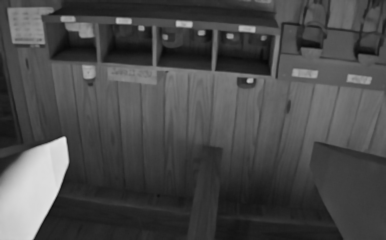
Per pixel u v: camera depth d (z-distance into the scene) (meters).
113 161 2.273
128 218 2.033
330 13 1.619
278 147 2.092
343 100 1.894
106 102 2.070
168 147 2.170
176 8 1.741
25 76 2.046
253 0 1.682
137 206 1.984
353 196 0.096
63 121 2.169
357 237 0.094
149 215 2.000
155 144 2.170
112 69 1.794
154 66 1.674
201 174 1.889
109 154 2.249
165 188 2.329
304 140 2.042
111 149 2.229
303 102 1.929
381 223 0.084
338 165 0.104
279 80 1.885
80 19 1.591
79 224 2.071
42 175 0.100
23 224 0.091
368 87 1.819
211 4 1.715
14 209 0.086
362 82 1.806
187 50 1.865
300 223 1.912
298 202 2.265
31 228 0.095
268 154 2.114
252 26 1.524
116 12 1.709
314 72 1.814
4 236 0.082
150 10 1.759
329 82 1.834
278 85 1.899
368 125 1.948
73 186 2.377
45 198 0.103
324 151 0.113
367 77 1.789
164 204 2.277
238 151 2.127
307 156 2.091
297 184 2.197
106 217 2.052
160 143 2.162
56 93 2.078
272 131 2.037
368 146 2.015
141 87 1.999
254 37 1.682
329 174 0.109
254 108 1.980
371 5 1.636
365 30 1.698
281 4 1.694
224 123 2.047
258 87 1.918
